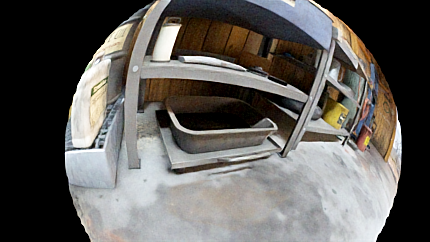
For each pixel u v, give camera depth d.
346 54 0.580
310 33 0.395
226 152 0.582
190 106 0.709
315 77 0.567
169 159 0.450
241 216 0.454
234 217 0.444
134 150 0.431
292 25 0.378
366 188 0.814
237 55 0.986
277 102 1.059
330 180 0.754
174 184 0.479
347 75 1.273
